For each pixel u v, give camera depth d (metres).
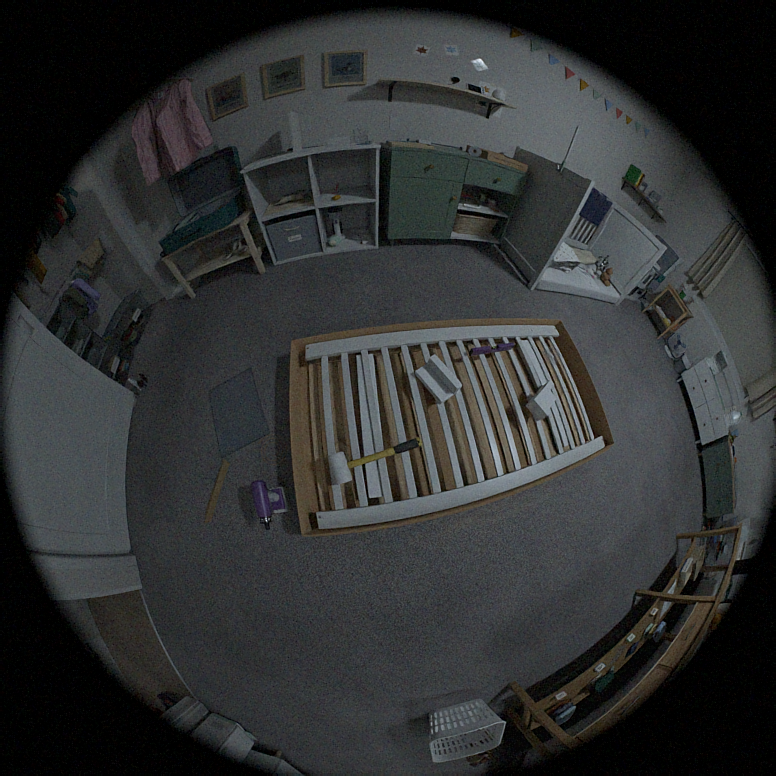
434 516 0.647
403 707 0.349
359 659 0.499
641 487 0.783
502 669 0.441
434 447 0.844
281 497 0.714
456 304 1.167
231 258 1.098
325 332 1.053
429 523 0.757
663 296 1.265
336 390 0.914
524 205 1.008
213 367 0.960
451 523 0.758
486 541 0.729
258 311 1.106
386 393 0.919
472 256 1.390
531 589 0.630
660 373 1.172
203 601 0.510
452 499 0.703
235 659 0.387
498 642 0.525
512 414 0.922
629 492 0.778
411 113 0.611
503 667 0.447
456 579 0.669
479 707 0.281
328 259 1.295
